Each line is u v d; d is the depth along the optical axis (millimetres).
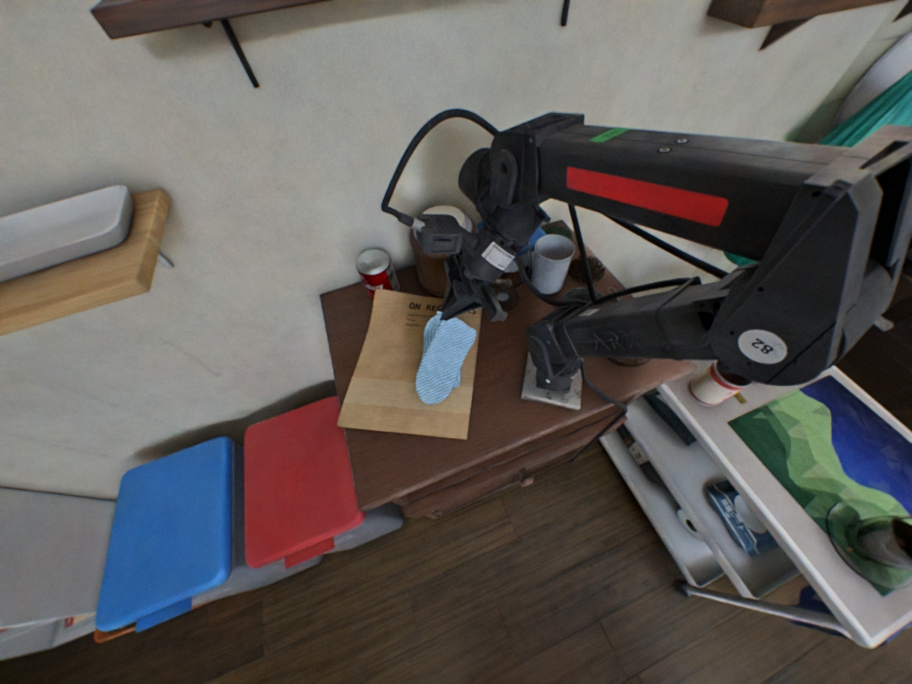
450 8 398
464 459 473
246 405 888
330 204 538
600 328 320
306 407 859
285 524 708
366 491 456
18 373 563
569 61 499
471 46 438
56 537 840
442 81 458
